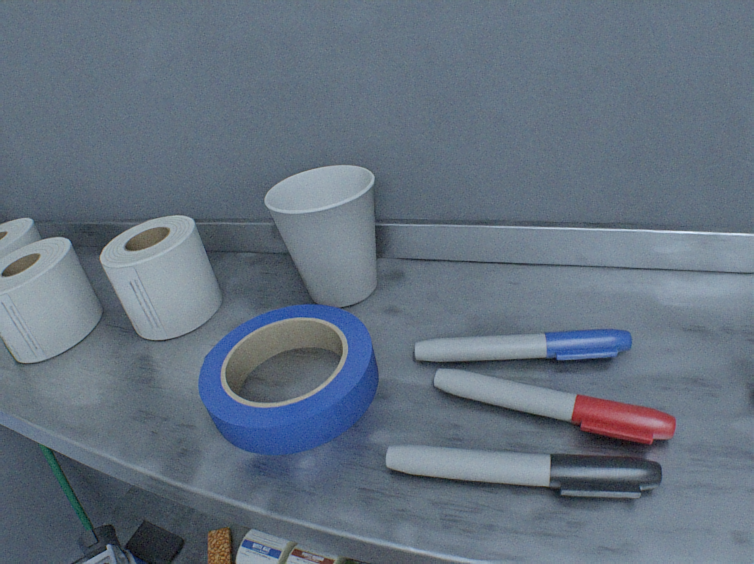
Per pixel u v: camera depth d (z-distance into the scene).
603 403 0.242
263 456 0.269
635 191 0.342
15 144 0.545
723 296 0.316
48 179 0.557
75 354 0.382
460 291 0.377
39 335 0.370
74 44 0.431
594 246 0.365
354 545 0.223
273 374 0.329
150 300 0.361
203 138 0.444
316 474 0.254
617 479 0.206
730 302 0.309
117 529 0.871
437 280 0.395
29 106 0.499
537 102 0.333
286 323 0.337
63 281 0.380
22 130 0.526
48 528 1.116
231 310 0.404
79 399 0.331
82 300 0.401
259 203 0.465
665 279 0.345
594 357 0.283
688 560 0.176
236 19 0.368
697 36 0.271
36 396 0.340
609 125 0.324
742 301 0.307
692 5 0.262
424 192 0.402
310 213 0.326
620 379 0.274
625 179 0.340
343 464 0.257
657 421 0.226
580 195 0.359
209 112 0.426
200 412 0.306
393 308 0.372
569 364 0.293
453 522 0.218
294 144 0.416
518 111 0.341
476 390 0.272
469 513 0.220
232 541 0.834
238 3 0.360
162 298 0.363
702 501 0.197
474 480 0.230
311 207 0.402
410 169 0.395
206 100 0.420
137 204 0.524
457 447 0.256
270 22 0.361
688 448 0.224
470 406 0.279
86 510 1.243
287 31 0.362
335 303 0.379
